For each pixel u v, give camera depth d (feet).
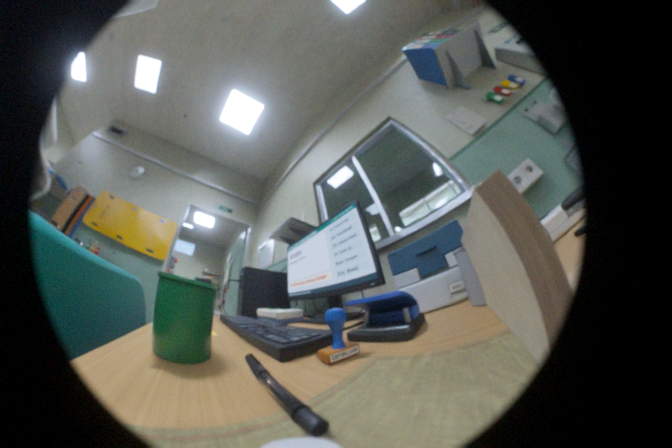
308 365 0.331
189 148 6.693
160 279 0.302
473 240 0.236
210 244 15.971
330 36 2.949
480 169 0.913
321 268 1.667
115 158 2.770
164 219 4.281
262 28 2.437
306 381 0.225
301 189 4.747
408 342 0.326
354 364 0.293
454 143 1.262
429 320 0.450
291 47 3.394
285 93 5.280
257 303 1.930
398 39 2.455
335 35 2.890
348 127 3.740
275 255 4.638
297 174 5.497
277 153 8.146
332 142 4.188
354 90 4.260
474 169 0.992
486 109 0.682
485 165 0.845
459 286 0.471
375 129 2.874
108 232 2.040
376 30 2.362
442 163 1.517
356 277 1.227
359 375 0.216
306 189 4.464
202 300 0.357
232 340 0.568
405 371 0.164
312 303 2.607
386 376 0.175
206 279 1.521
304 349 0.438
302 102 5.736
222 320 1.078
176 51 1.968
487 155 0.808
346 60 3.904
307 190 4.389
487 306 0.201
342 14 1.955
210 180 7.050
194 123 5.525
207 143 6.773
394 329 0.433
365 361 0.295
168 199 4.830
